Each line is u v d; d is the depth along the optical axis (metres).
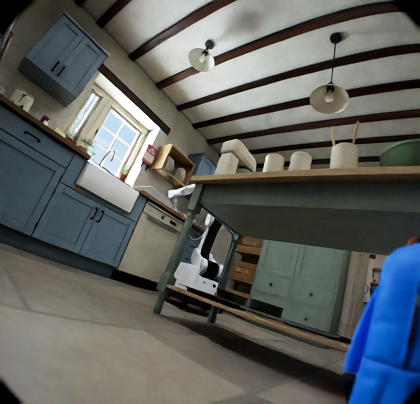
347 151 1.079
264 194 1.261
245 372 0.751
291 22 1.952
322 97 1.761
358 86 2.291
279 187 1.226
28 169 1.660
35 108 2.108
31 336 0.438
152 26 2.402
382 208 0.898
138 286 2.556
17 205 1.613
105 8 2.308
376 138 2.796
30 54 1.768
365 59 1.977
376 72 2.076
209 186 1.538
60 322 0.597
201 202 1.513
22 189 1.635
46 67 1.891
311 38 2.024
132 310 1.158
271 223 1.447
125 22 2.431
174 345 0.805
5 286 0.672
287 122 3.132
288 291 2.754
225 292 1.510
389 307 0.408
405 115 2.327
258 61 2.442
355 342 0.452
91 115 2.826
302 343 2.268
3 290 0.627
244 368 0.796
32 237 1.750
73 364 0.406
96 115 2.852
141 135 3.400
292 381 0.791
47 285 0.951
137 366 0.516
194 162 3.615
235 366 0.788
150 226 2.569
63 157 1.850
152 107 3.202
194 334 1.115
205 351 0.863
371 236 1.147
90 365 0.431
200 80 2.942
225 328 1.671
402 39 1.685
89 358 0.460
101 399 0.332
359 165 3.406
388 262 0.466
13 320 0.469
